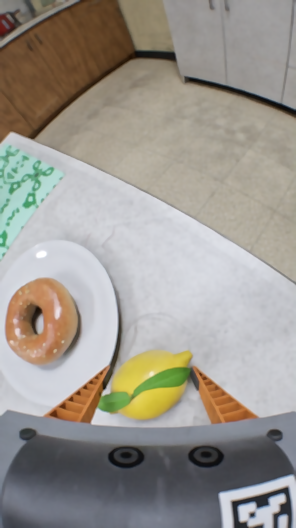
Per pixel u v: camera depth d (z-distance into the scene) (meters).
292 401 0.180
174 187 1.138
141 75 1.568
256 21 0.631
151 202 0.270
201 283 0.232
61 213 0.300
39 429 0.065
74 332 0.225
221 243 0.238
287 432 0.063
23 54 0.973
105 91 1.597
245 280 0.222
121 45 1.475
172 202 1.116
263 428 0.069
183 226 0.253
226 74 1.104
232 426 0.073
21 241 0.306
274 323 0.205
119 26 1.289
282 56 0.751
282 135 1.092
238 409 0.117
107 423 0.212
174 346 0.221
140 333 0.232
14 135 0.419
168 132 1.264
